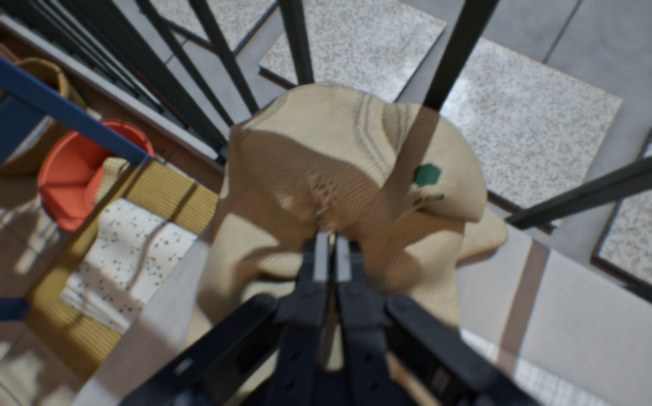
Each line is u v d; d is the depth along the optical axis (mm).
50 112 405
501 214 927
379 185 158
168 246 486
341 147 169
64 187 980
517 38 1086
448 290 190
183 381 92
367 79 1051
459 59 146
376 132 177
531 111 976
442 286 190
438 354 98
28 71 1074
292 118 186
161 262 484
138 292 488
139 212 510
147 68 567
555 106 975
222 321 110
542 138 950
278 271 164
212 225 227
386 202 159
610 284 199
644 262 835
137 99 966
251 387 193
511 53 1037
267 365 196
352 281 125
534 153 939
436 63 1083
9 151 392
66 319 490
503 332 195
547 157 933
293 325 107
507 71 1020
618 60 1035
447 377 97
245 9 1173
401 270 165
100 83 1078
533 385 184
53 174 953
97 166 1067
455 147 162
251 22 1154
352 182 154
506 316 198
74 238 532
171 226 505
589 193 172
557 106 974
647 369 185
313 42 1109
